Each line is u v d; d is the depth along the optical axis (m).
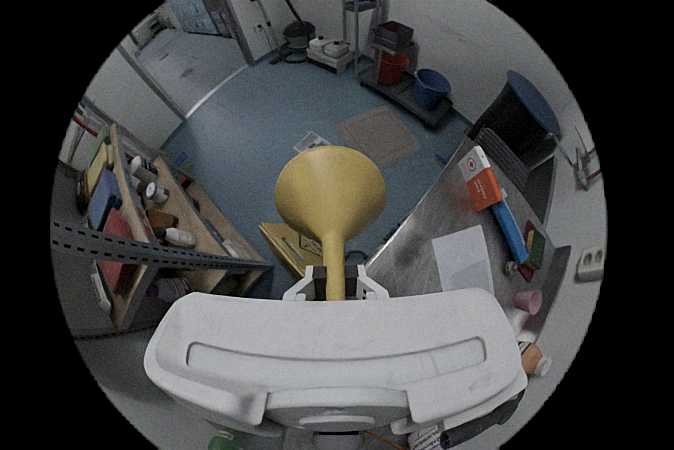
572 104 0.324
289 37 1.463
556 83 0.374
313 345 0.085
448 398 0.052
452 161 0.451
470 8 0.468
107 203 0.356
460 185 0.438
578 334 0.125
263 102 1.588
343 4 1.004
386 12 0.964
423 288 0.403
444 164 1.338
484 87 1.000
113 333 0.311
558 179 0.498
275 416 0.060
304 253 0.869
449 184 0.440
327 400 0.050
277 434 0.063
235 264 0.815
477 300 0.097
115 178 0.422
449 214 0.428
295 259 0.750
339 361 0.079
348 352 0.081
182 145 1.576
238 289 1.213
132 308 0.372
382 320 0.096
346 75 1.603
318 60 1.532
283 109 1.555
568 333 0.170
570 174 0.401
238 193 1.435
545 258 0.383
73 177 0.397
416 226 0.428
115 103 0.762
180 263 0.483
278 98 1.585
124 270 0.330
